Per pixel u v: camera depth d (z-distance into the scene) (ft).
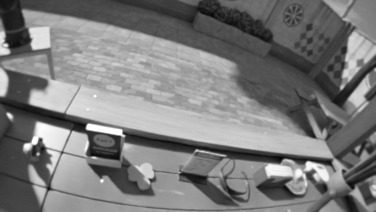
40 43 2.664
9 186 1.109
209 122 2.544
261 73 14.125
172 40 12.191
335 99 13.360
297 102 12.999
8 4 1.568
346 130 3.050
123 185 1.643
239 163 2.406
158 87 7.908
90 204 1.380
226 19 15.110
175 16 16.474
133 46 9.745
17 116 1.591
